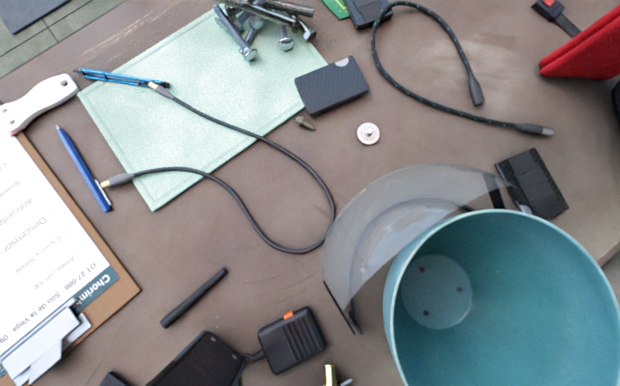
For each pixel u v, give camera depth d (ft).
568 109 1.186
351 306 1.033
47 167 1.130
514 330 0.913
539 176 1.101
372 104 1.188
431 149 1.157
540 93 1.197
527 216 0.715
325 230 1.104
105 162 1.146
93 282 1.056
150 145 1.139
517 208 1.119
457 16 1.255
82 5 4.405
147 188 1.111
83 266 1.065
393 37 1.238
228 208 1.117
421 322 1.032
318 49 1.228
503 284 0.966
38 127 1.170
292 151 1.155
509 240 0.879
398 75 1.209
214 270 1.079
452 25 1.248
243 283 1.072
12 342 1.022
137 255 1.088
